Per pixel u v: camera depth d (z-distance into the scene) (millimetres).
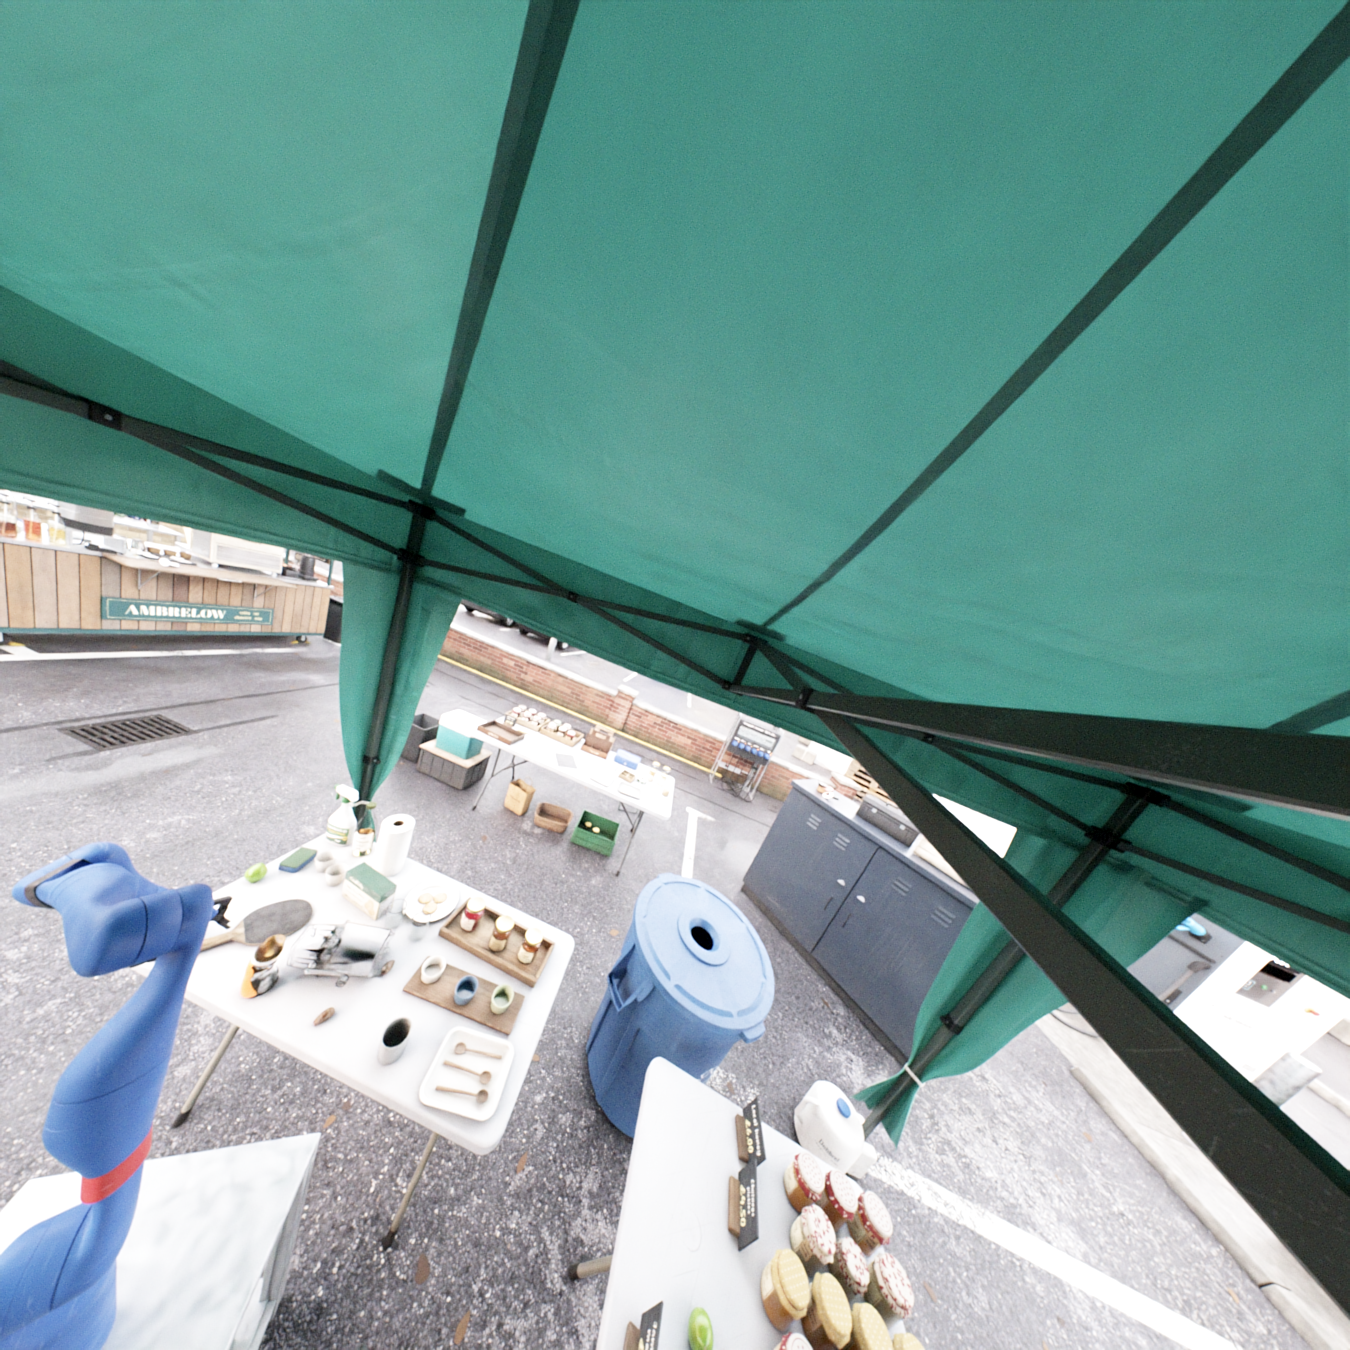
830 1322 707
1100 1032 140
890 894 2308
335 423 835
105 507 702
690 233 368
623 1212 806
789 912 2807
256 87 313
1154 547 448
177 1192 626
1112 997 140
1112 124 237
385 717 1595
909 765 1275
